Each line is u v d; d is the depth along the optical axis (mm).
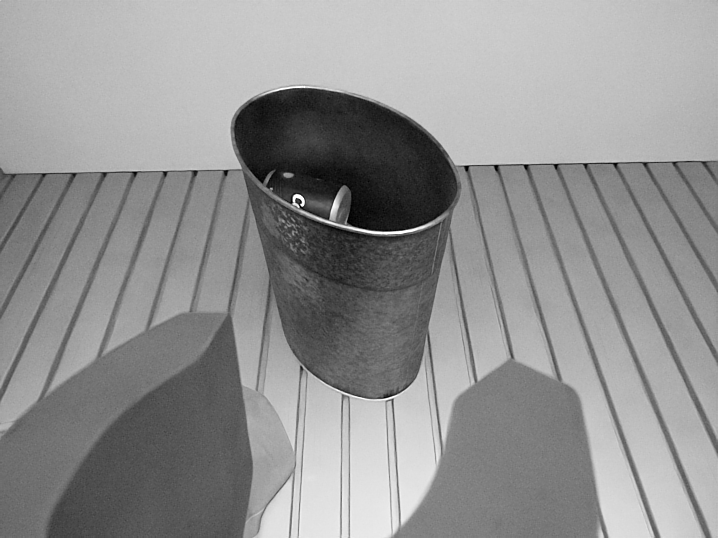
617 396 677
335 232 458
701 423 653
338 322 563
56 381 694
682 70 857
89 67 830
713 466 618
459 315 776
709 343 736
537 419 100
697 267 819
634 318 757
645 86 876
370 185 651
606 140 952
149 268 823
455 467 85
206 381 118
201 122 906
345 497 609
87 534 86
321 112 609
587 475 88
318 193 592
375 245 455
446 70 848
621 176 974
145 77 844
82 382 103
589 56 836
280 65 835
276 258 561
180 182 957
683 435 643
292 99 599
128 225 885
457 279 816
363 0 766
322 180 611
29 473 82
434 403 685
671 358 713
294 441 640
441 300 779
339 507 590
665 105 903
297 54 823
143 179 963
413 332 578
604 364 708
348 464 634
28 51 809
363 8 775
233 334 142
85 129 911
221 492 132
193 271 818
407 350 602
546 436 96
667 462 621
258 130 599
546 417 101
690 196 927
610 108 905
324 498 597
